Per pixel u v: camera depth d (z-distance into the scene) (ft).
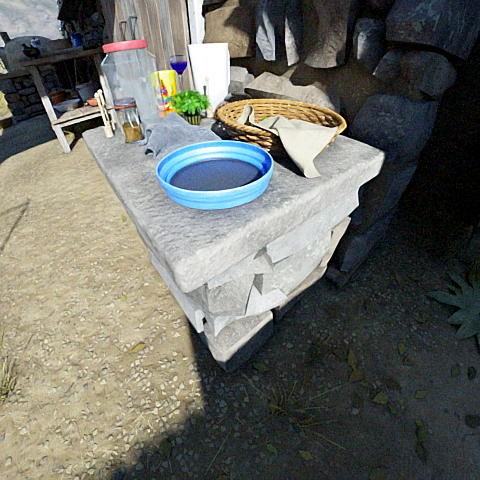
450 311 2.521
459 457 1.482
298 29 1.759
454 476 1.405
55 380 1.996
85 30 7.078
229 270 1.142
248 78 2.449
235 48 2.307
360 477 1.467
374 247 2.998
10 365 2.049
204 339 2.337
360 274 3.005
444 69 1.458
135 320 2.545
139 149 1.571
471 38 1.388
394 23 1.130
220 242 0.886
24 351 2.179
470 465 1.443
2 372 1.986
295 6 1.638
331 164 1.360
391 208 2.706
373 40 1.337
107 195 4.512
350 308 2.639
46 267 3.104
